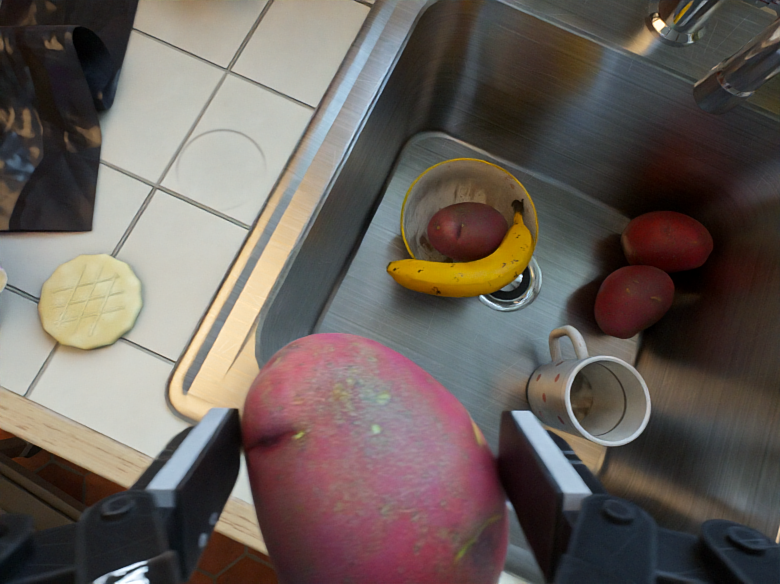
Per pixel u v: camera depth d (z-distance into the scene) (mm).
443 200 510
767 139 374
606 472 467
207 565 1076
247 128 327
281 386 111
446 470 106
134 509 77
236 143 324
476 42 409
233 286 299
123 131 320
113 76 326
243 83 334
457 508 102
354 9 353
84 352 288
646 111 399
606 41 359
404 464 102
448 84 467
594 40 360
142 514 76
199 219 311
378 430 106
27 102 306
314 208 315
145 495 81
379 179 486
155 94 328
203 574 1071
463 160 469
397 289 503
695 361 421
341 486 98
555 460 96
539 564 93
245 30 343
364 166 391
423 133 542
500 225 449
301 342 129
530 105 450
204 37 340
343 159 325
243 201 315
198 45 338
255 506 111
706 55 361
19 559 70
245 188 317
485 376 489
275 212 311
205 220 311
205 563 1076
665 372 452
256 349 294
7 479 894
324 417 108
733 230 447
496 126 498
